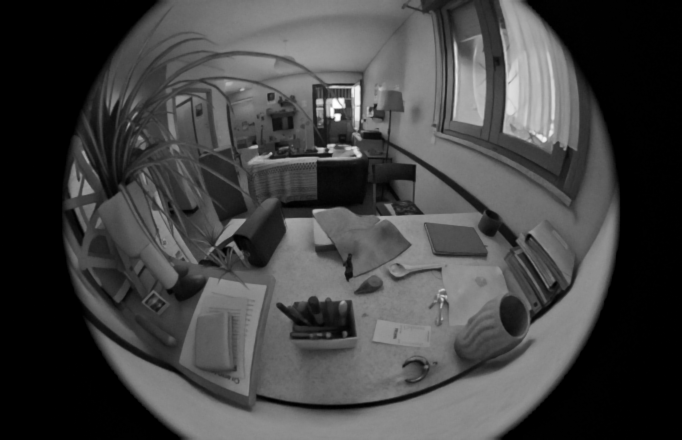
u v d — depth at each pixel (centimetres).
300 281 41.5
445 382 16.8
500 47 22.3
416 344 25.2
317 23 118.1
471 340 16.3
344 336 19.5
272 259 47.7
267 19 86.2
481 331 15.2
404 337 27.2
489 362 13.6
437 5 36.3
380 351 25.1
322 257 49.3
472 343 15.9
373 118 334.3
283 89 398.0
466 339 18.2
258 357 15.6
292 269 44.9
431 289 37.5
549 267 15.4
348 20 112.5
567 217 17.3
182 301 18.9
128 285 12.6
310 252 51.0
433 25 59.1
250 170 178.7
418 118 145.3
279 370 20.5
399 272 43.1
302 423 7.1
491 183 67.2
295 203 208.5
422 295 36.3
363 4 74.0
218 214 181.0
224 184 172.7
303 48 201.3
